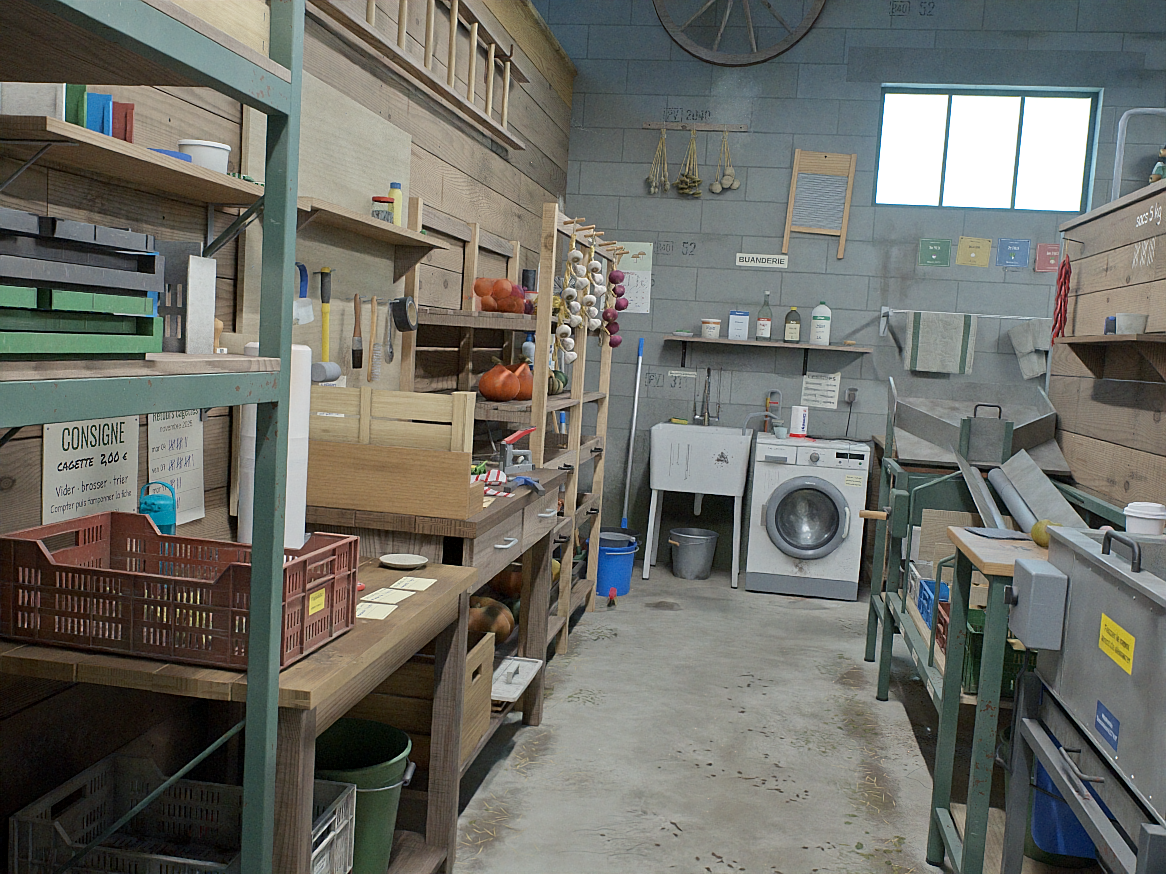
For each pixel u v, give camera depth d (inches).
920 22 242.86
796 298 252.26
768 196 251.49
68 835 78.12
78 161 75.63
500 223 200.64
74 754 84.31
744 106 250.78
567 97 251.83
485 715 120.25
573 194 259.11
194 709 102.33
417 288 150.30
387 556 98.90
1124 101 237.07
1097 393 152.83
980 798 94.78
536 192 227.83
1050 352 179.72
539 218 232.84
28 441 76.22
